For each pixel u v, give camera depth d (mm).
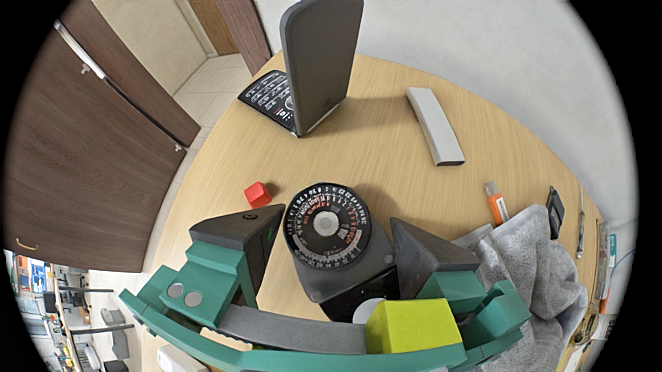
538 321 52
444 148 122
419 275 65
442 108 146
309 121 129
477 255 81
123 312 824
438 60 160
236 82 1340
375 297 88
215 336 109
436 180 127
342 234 98
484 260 73
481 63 124
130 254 811
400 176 131
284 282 119
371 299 88
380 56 199
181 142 1118
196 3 803
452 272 55
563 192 94
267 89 166
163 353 80
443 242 74
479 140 132
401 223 101
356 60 179
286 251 125
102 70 285
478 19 75
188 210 145
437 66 170
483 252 73
